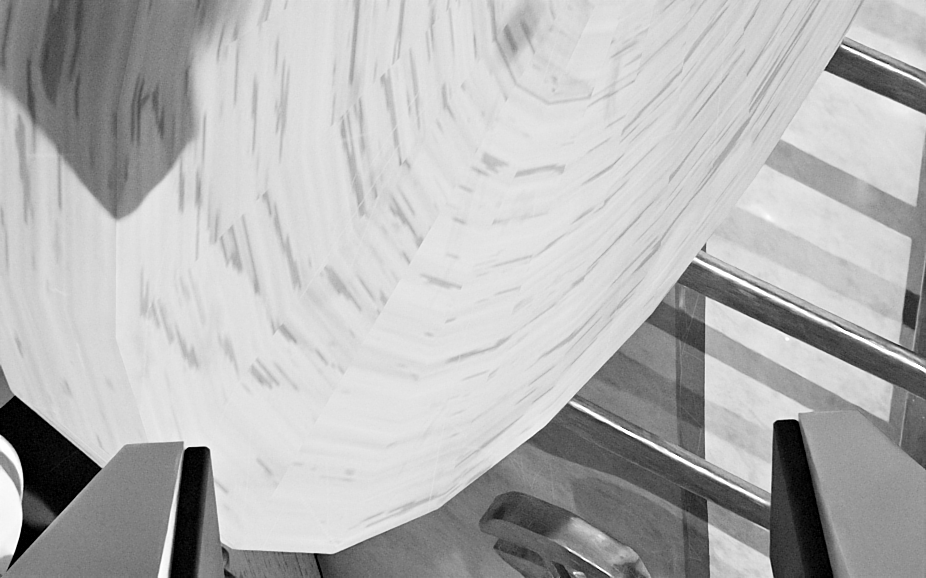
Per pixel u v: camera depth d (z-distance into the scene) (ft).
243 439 0.903
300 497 0.972
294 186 0.842
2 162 0.770
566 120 1.021
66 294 0.790
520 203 1.021
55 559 0.621
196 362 0.842
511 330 1.081
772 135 1.265
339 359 0.941
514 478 3.643
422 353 1.008
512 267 1.047
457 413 1.074
